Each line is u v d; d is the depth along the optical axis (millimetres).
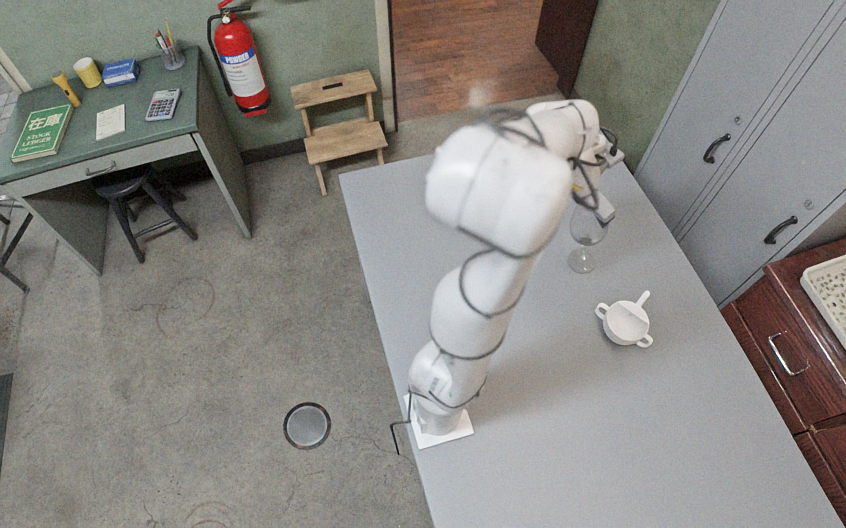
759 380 1009
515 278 416
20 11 1446
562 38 2580
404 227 1255
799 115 924
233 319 1931
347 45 1990
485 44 2913
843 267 1010
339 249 2107
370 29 1954
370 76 2067
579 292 1145
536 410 995
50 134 1504
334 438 1675
